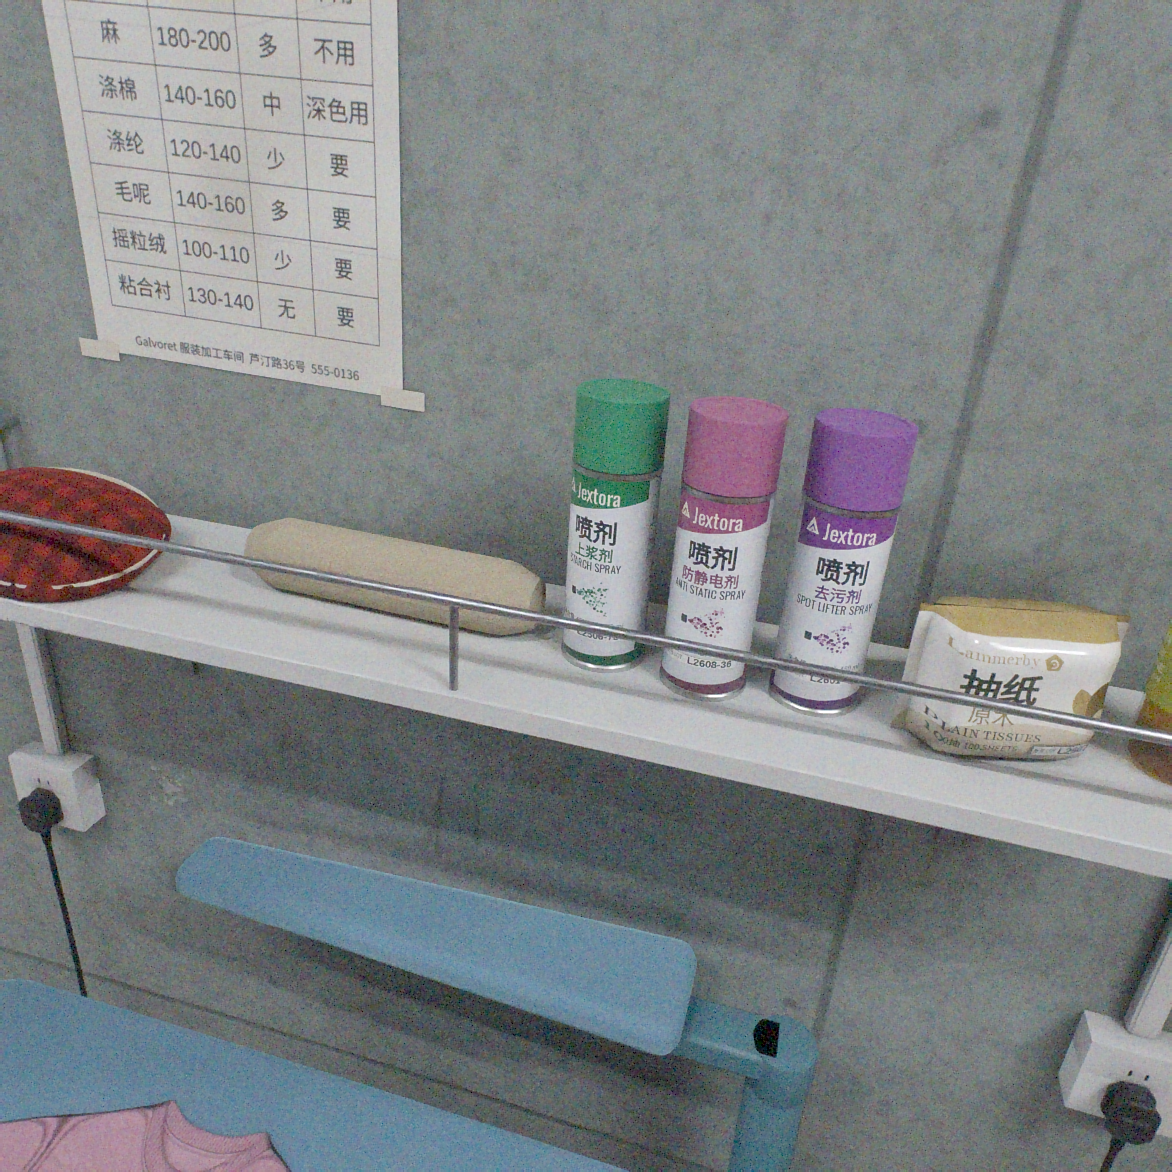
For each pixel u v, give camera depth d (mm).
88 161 782
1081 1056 839
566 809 926
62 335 862
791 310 676
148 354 843
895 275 648
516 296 728
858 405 690
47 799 1075
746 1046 842
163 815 1100
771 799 853
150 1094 971
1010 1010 875
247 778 1035
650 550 666
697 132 646
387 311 762
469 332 751
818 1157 1026
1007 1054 896
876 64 602
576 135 668
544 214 697
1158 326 618
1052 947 834
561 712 642
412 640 718
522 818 947
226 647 694
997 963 857
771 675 681
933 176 618
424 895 933
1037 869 806
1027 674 579
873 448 571
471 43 663
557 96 662
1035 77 582
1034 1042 882
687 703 662
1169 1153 890
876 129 616
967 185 615
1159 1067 813
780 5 603
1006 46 580
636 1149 1106
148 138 759
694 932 945
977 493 692
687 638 651
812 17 601
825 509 597
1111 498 668
